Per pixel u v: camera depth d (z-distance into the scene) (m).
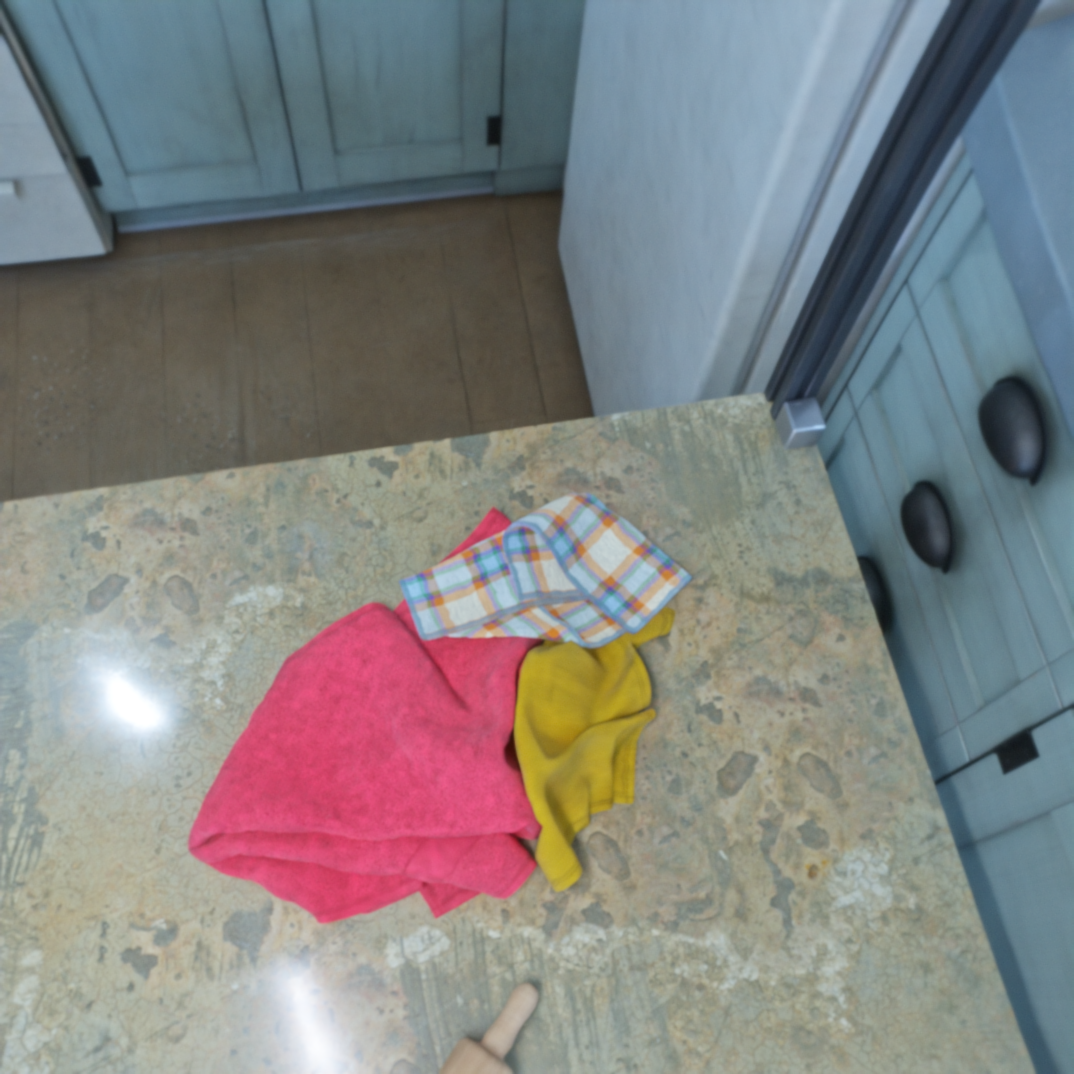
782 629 0.727
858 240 0.615
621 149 1.301
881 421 1.013
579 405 1.751
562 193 1.923
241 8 1.491
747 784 0.686
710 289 1.030
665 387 1.240
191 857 0.673
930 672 0.979
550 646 0.712
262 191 1.785
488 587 0.720
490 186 1.915
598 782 0.683
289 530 0.761
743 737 0.698
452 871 0.634
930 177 0.577
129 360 1.797
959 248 0.848
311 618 0.735
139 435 1.741
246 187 1.773
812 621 0.729
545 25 1.571
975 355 0.852
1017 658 0.834
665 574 0.729
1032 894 0.868
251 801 0.648
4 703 0.714
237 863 0.662
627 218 1.315
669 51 1.069
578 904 0.659
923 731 1.023
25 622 0.737
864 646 0.721
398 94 1.649
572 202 1.641
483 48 1.588
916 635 0.997
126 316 1.832
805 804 0.681
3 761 0.699
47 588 0.746
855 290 0.662
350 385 1.772
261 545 0.757
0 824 0.683
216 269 1.868
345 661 0.694
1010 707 0.852
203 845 0.657
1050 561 0.783
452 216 1.906
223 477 0.778
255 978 0.645
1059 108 0.731
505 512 0.764
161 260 1.877
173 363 1.794
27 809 0.687
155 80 1.581
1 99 1.521
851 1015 0.633
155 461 1.721
